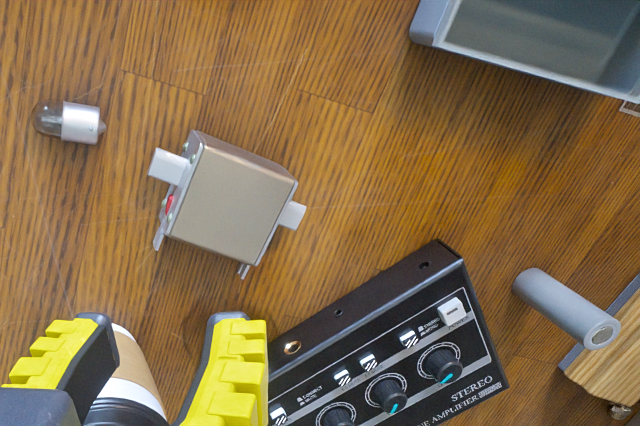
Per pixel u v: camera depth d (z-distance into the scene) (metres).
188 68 0.257
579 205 0.318
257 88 0.265
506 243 0.327
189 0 0.242
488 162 0.297
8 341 0.333
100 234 0.300
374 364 0.325
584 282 0.349
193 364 0.357
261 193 0.266
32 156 0.273
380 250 0.322
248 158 0.262
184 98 0.265
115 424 0.244
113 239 0.302
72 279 0.314
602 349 0.360
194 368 0.359
